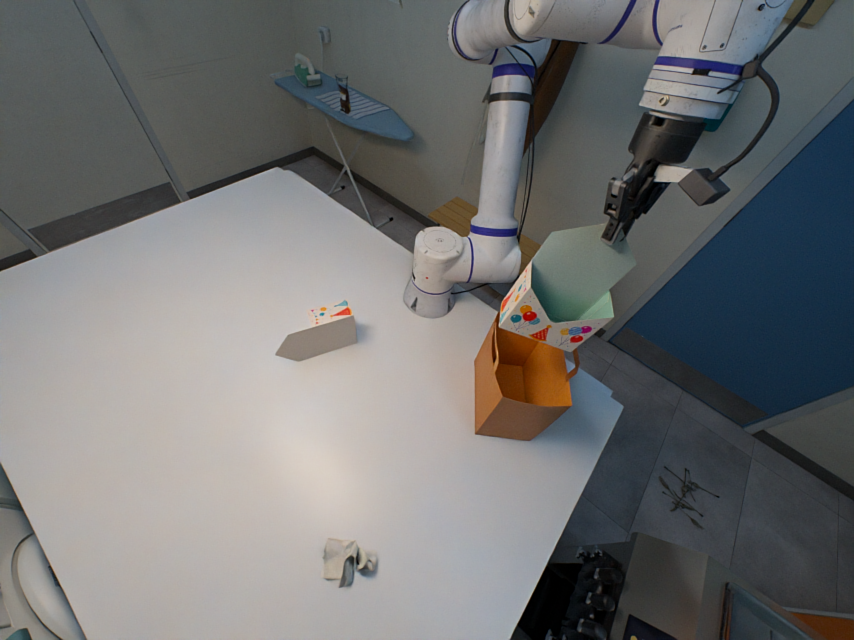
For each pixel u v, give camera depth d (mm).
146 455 864
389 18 2041
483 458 954
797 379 1719
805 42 1127
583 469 967
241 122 2703
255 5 2333
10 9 1624
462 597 765
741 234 1530
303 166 3238
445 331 1205
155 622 686
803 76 1169
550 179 1962
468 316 1259
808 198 1328
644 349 2200
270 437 924
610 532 1642
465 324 1234
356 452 926
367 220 2859
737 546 1668
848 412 1656
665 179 444
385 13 2040
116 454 858
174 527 782
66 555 732
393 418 994
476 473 928
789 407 1821
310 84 2230
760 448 2000
